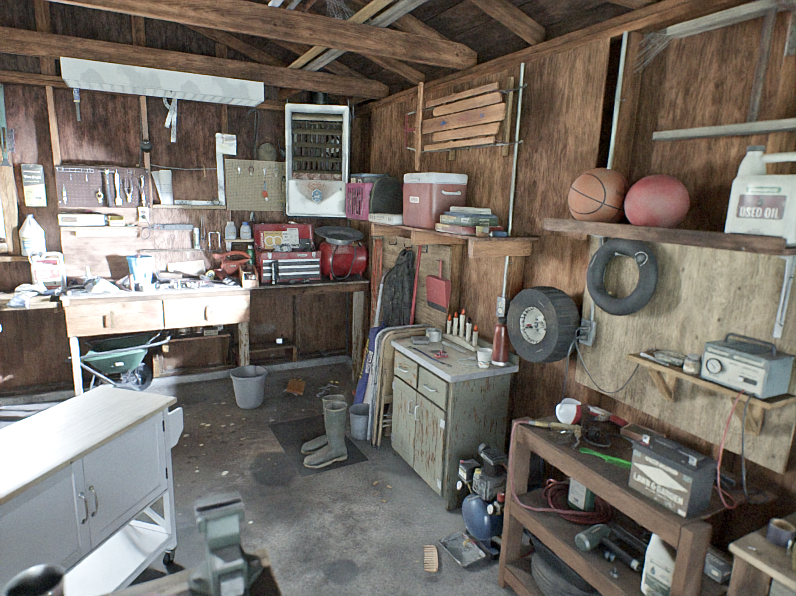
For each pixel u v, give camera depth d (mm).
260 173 4368
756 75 1555
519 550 2206
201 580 1078
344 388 4392
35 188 3714
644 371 2036
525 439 2007
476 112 2649
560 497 2113
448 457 2661
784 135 1569
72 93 3733
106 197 3882
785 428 1593
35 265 3626
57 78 3606
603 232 1838
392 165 3930
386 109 3962
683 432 2009
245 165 4276
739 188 1506
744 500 1574
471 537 2536
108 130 3881
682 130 1753
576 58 2249
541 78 2448
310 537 2497
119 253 3996
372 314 4434
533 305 2418
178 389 4249
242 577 1029
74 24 3658
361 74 4008
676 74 1942
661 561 1555
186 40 3998
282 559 2343
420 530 2577
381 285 4000
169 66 3364
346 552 2402
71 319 3432
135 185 3955
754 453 1681
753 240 1389
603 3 2209
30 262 3612
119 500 1943
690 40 1885
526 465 2117
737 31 1738
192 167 4200
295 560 2339
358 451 3328
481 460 2775
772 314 1606
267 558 1169
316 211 4161
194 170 4212
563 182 2364
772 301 1604
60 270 3692
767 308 1618
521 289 2811
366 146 4584
